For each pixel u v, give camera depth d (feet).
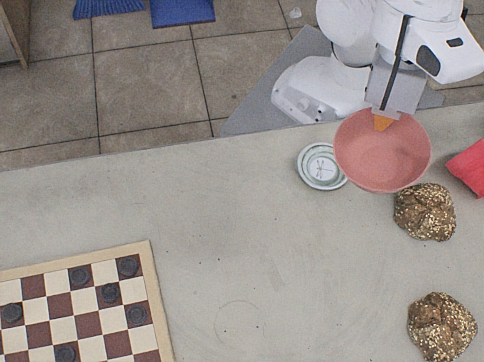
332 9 2.438
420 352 2.559
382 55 1.797
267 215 2.879
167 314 2.574
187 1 6.977
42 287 2.553
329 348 2.546
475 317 2.665
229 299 2.636
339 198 2.961
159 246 2.747
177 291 2.636
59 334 2.446
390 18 1.623
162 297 2.615
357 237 2.851
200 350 2.500
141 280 2.615
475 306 2.696
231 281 2.683
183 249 2.749
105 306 2.535
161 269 2.686
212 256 2.742
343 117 3.307
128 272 2.599
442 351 2.482
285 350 2.528
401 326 2.622
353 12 2.395
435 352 2.490
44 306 2.506
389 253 2.818
